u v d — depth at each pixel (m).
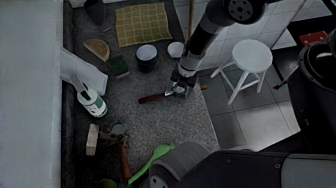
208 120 0.824
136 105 0.855
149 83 0.900
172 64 0.943
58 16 0.378
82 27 1.043
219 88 1.899
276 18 1.537
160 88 0.889
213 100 1.846
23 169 0.255
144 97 0.839
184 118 0.829
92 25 1.049
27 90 0.303
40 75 0.314
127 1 1.124
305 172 0.122
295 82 0.462
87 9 0.860
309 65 0.424
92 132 0.692
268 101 1.839
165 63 0.945
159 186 0.214
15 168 0.255
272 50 1.869
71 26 1.019
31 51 0.334
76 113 0.840
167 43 0.996
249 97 1.857
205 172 0.175
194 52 0.644
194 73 0.739
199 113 0.838
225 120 1.763
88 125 0.818
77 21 1.061
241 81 1.583
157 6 1.098
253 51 1.531
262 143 1.676
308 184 0.116
